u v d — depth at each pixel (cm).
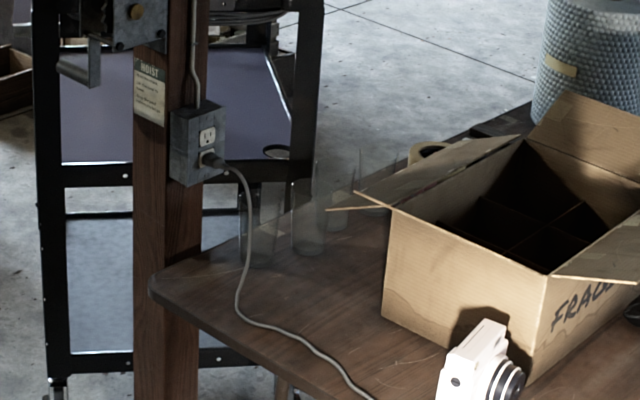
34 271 348.7
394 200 200.1
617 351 203.4
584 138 221.0
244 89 300.5
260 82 304.7
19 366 310.3
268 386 311.4
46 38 244.2
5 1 455.0
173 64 203.3
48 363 281.7
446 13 553.6
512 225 216.3
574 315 197.5
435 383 192.7
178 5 198.9
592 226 220.9
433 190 205.6
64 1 238.9
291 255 222.5
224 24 249.0
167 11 198.3
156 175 214.0
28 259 353.9
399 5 558.0
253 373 315.6
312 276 217.0
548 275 183.8
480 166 215.1
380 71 490.2
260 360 196.3
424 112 459.7
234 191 397.3
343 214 236.6
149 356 233.5
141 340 233.5
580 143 220.5
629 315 208.8
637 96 266.4
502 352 186.9
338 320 205.9
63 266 270.1
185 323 231.2
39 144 255.0
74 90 293.8
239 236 226.9
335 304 209.9
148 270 224.6
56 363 282.0
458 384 178.9
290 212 235.8
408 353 199.2
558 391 192.9
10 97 435.5
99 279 311.9
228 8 246.7
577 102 226.6
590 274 179.8
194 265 217.3
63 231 266.0
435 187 205.7
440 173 210.5
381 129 444.4
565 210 223.5
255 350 196.9
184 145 207.0
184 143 206.8
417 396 189.6
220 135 211.4
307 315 206.5
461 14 554.0
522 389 192.8
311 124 264.3
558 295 189.3
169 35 200.3
